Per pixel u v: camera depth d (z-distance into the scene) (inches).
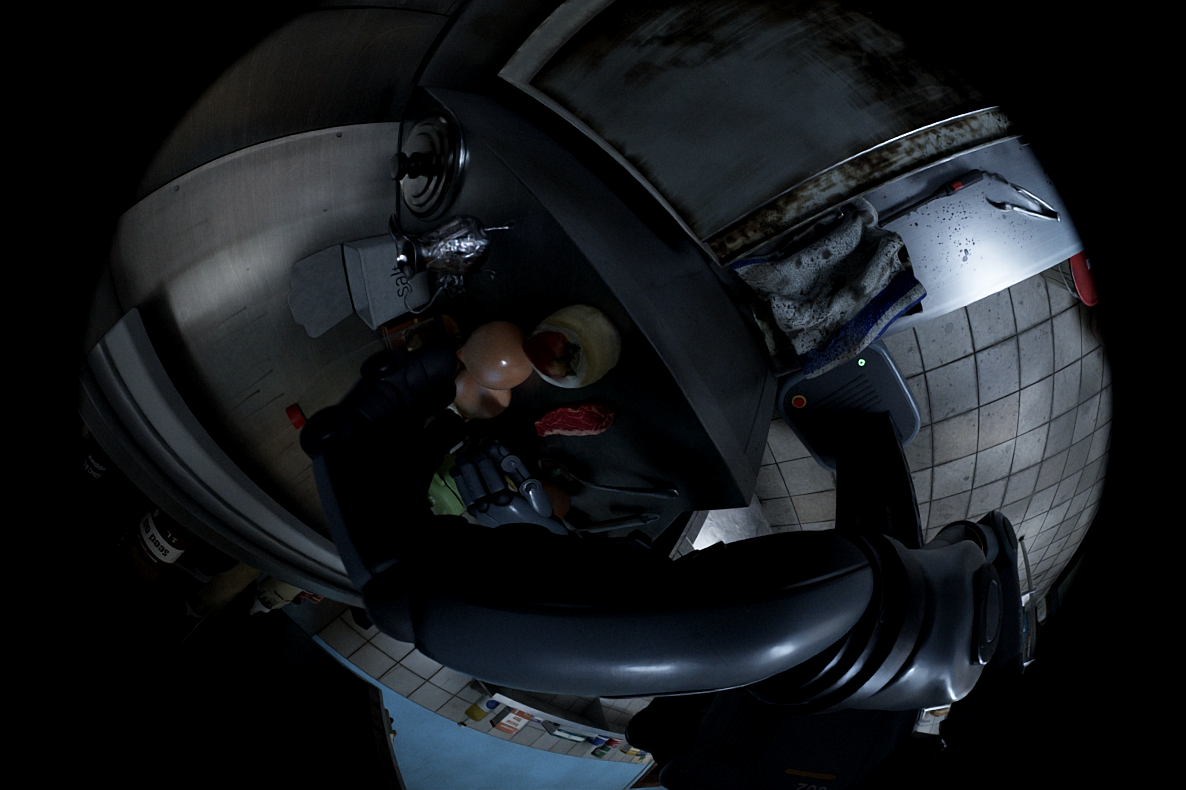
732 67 4.70
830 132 4.85
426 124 7.40
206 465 5.22
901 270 8.88
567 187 9.87
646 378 10.17
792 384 29.54
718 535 35.84
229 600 5.36
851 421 26.57
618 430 12.48
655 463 12.29
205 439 5.53
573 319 8.94
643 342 9.43
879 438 22.01
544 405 14.58
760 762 3.11
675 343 10.28
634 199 13.87
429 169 8.84
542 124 11.47
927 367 22.74
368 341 16.72
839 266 11.32
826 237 10.72
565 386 10.08
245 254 6.18
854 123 3.86
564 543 3.50
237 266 6.07
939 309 8.64
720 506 11.43
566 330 8.90
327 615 20.49
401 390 2.92
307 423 1.99
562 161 10.66
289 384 12.39
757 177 8.03
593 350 8.98
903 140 3.09
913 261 8.58
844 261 10.93
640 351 9.69
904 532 12.33
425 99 6.90
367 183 9.99
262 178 4.38
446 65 5.57
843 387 25.55
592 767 27.23
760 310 16.46
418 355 3.05
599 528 16.38
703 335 12.36
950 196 4.24
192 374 5.50
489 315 13.22
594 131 9.93
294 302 9.32
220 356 7.13
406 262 8.61
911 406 20.55
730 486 10.54
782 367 17.90
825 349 14.08
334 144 6.48
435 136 7.66
